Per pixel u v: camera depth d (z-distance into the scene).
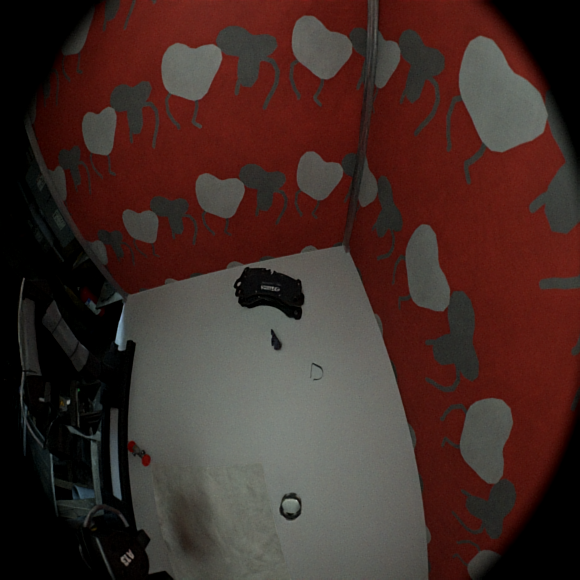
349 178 0.503
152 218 0.446
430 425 0.281
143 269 0.567
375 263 0.501
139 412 0.394
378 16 0.159
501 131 0.075
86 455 0.652
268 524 0.269
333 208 0.575
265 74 0.276
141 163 0.324
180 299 0.613
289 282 0.542
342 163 0.466
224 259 0.639
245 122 0.347
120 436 0.315
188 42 0.174
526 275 0.086
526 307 0.087
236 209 0.511
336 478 0.328
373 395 0.426
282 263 0.673
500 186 0.106
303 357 0.495
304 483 0.328
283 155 0.426
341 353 0.494
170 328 0.552
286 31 0.209
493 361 0.142
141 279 0.598
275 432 0.397
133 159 0.306
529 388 0.066
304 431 0.396
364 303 0.571
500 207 0.115
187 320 0.567
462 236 0.196
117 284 0.565
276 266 0.667
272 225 0.581
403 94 0.225
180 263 0.600
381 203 0.416
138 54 0.136
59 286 0.867
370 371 0.460
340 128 0.392
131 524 0.159
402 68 0.193
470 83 0.085
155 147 0.314
